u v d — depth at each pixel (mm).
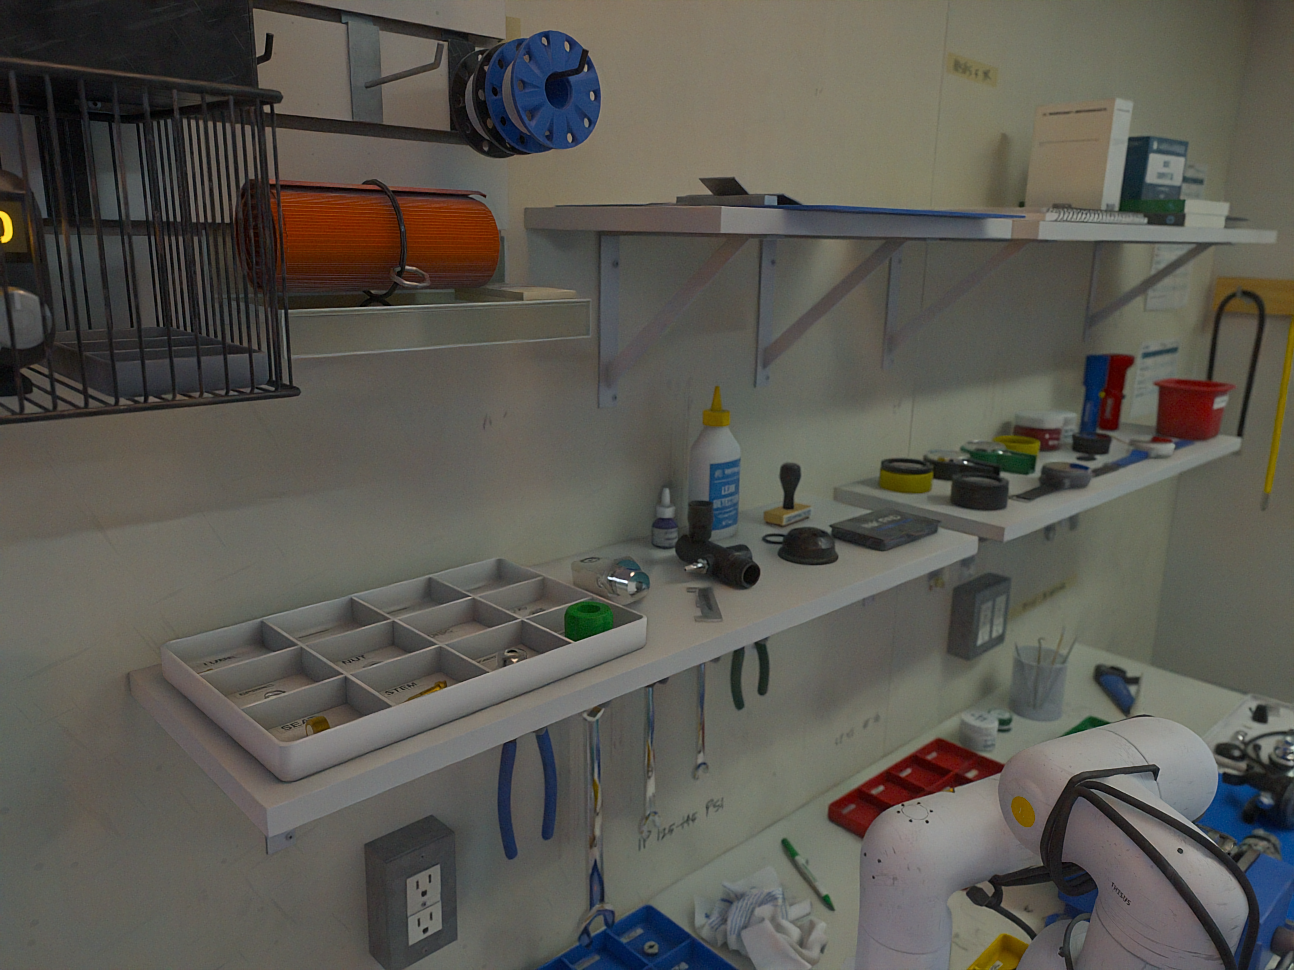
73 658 701
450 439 881
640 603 880
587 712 1067
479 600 813
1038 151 1384
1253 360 2027
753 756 1296
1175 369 2076
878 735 1513
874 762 1520
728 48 1026
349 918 904
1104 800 650
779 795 1355
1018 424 1562
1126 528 2067
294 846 851
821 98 1142
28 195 420
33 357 475
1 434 646
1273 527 2108
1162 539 2231
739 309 1113
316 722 622
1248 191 2049
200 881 798
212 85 460
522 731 683
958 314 1442
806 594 911
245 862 822
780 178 1119
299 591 809
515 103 696
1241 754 1539
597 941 1100
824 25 1122
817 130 1148
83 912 740
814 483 1275
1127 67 1664
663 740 1163
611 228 810
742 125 1061
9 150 605
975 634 1587
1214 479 2175
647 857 1183
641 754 1141
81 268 637
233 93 467
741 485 1174
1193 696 1766
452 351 866
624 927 1127
